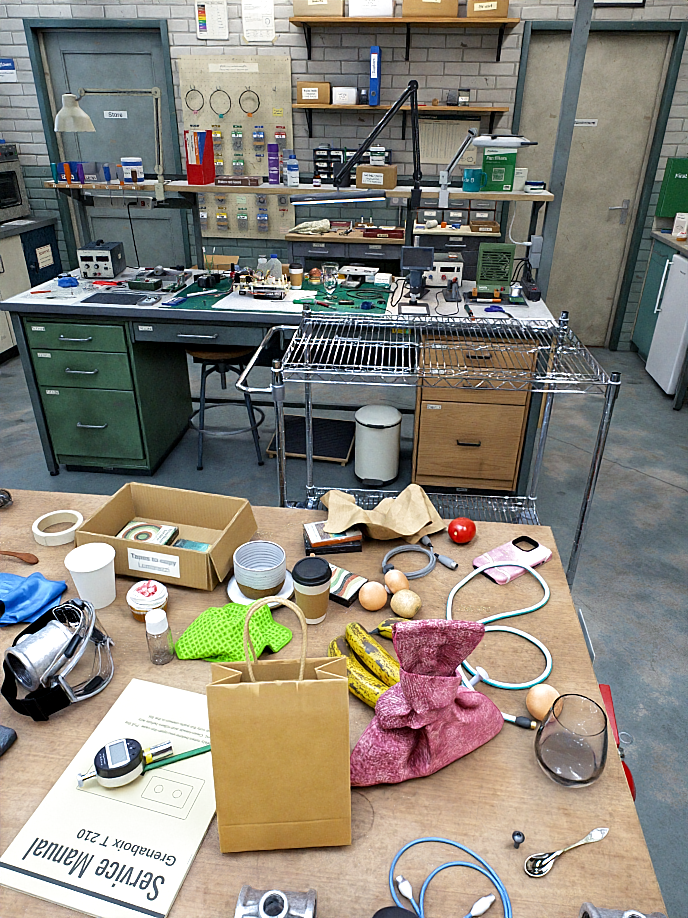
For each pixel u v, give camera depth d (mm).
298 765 698
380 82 4195
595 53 4091
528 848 748
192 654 994
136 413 2879
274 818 716
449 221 4324
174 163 4668
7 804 787
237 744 687
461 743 834
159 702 919
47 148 4617
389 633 1032
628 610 2302
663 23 3903
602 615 2276
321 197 2574
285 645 1030
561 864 733
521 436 2752
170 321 2660
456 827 769
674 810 1635
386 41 4104
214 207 4678
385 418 2906
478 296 2801
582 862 735
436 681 754
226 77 4295
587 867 730
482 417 2711
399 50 4120
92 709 914
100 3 4170
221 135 4444
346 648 980
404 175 4472
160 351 3057
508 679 974
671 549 2634
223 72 4260
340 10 3853
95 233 4983
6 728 861
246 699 675
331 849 744
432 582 1175
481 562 1209
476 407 2692
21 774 822
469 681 940
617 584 2430
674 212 4301
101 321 2701
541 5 3936
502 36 3899
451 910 689
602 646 2142
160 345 3052
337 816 722
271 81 4256
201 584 1123
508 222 4623
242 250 4831
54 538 1249
